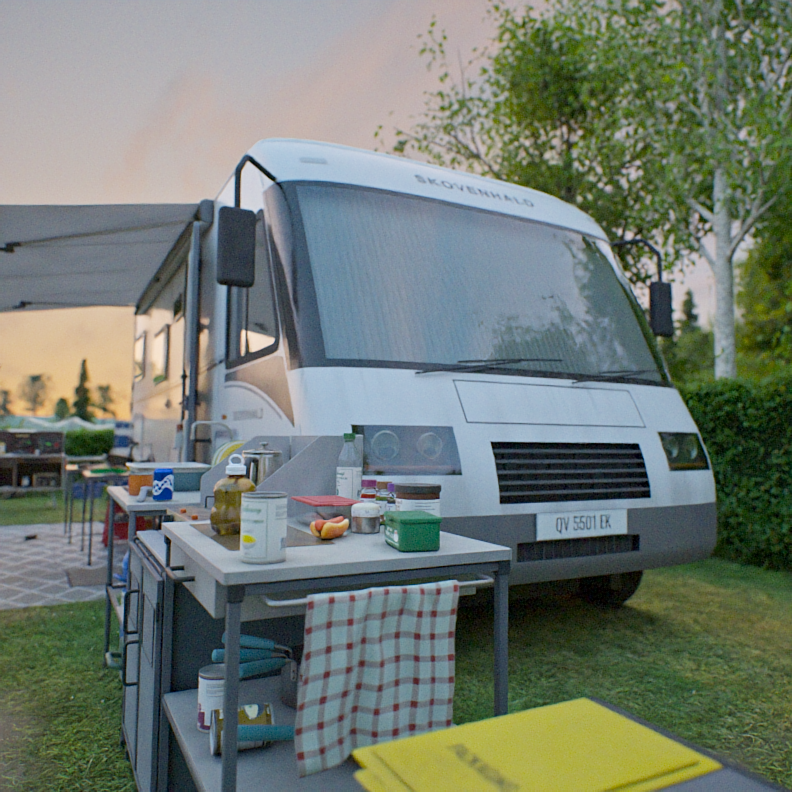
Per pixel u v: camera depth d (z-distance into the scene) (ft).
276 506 3.472
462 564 3.913
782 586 14.877
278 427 9.943
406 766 2.224
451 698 3.548
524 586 10.651
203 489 7.266
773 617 12.467
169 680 4.947
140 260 19.044
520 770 2.207
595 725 2.564
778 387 16.175
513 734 2.477
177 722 4.424
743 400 16.788
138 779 5.573
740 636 11.137
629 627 11.600
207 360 14.768
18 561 17.050
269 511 3.449
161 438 20.474
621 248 42.291
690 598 13.751
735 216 31.657
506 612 4.003
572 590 11.116
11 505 30.274
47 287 20.504
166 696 4.866
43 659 9.599
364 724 3.348
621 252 42.787
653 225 44.069
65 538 20.970
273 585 3.350
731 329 32.051
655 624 11.854
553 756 2.308
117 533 20.357
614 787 2.113
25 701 8.078
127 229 15.229
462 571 3.878
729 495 17.300
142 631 5.680
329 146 11.974
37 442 28.926
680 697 8.391
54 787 6.121
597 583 11.117
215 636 5.175
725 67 33.358
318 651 3.222
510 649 10.306
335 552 3.816
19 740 7.048
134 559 6.462
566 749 2.361
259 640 4.950
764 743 7.220
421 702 3.456
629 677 9.056
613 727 2.548
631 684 8.858
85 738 7.081
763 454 16.486
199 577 3.819
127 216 14.748
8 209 13.237
